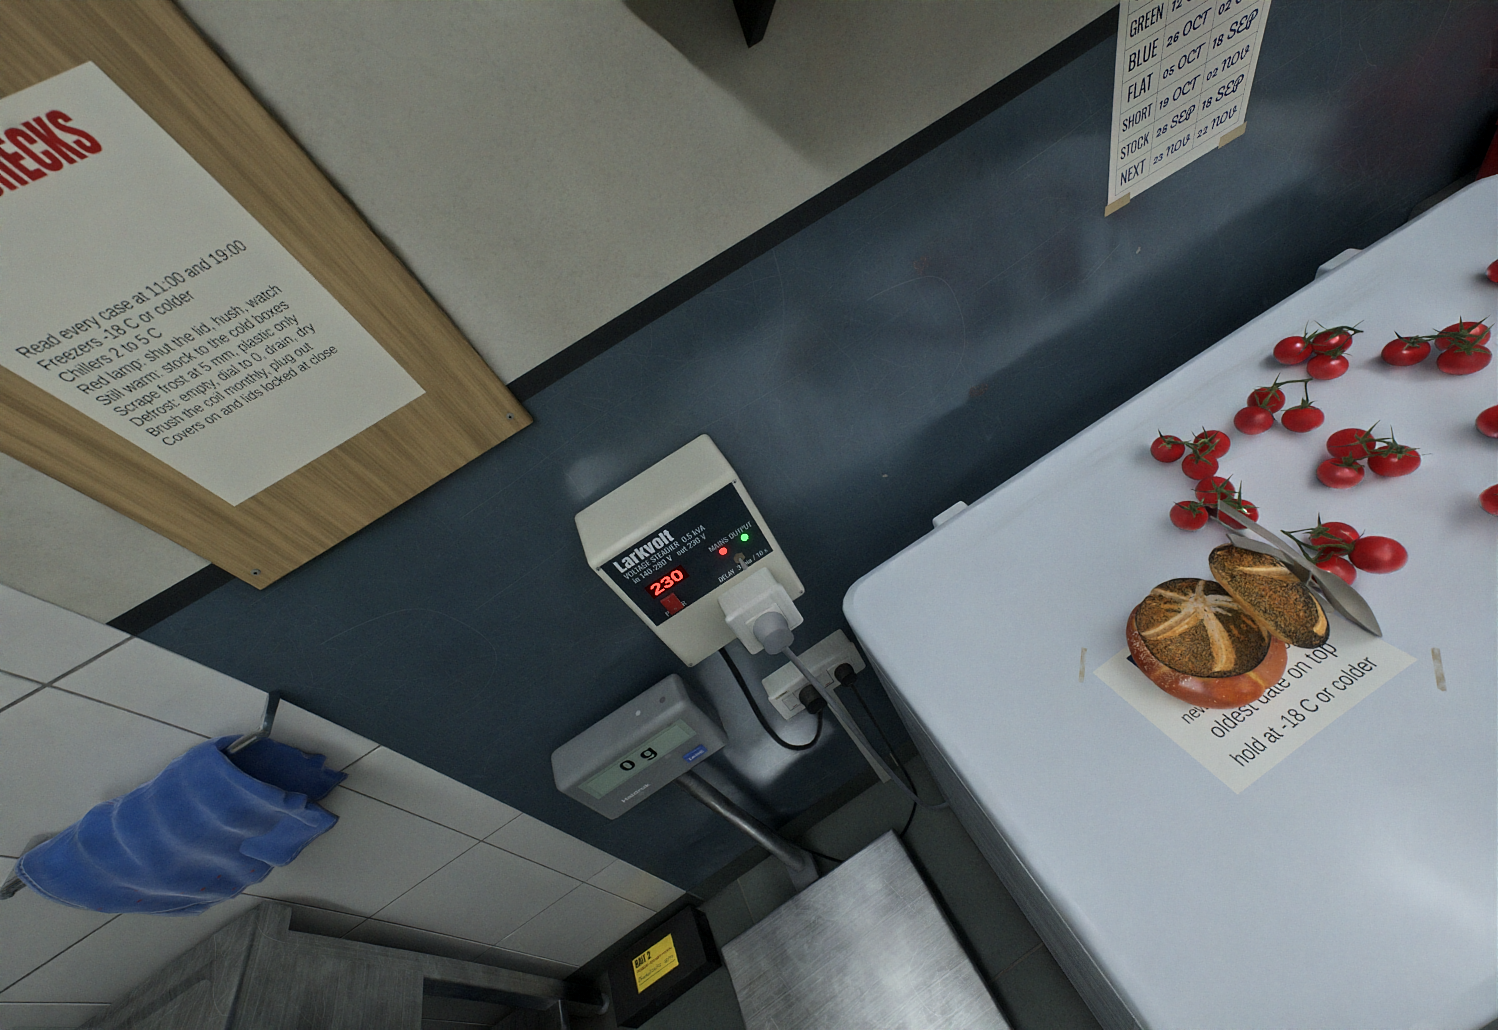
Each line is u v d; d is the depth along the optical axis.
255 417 0.540
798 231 0.660
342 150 0.478
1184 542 0.730
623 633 0.879
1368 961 0.480
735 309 0.680
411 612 0.722
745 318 0.691
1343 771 0.550
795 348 0.738
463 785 0.917
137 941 0.826
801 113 0.597
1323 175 0.948
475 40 0.475
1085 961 0.641
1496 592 0.598
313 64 0.449
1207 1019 0.487
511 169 0.527
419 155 0.497
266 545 0.603
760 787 1.280
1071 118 0.720
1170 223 0.876
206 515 0.568
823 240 0.677
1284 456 0.755
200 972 0.814
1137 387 1.055
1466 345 0.724
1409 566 0.634
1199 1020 0.488
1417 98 0.936
